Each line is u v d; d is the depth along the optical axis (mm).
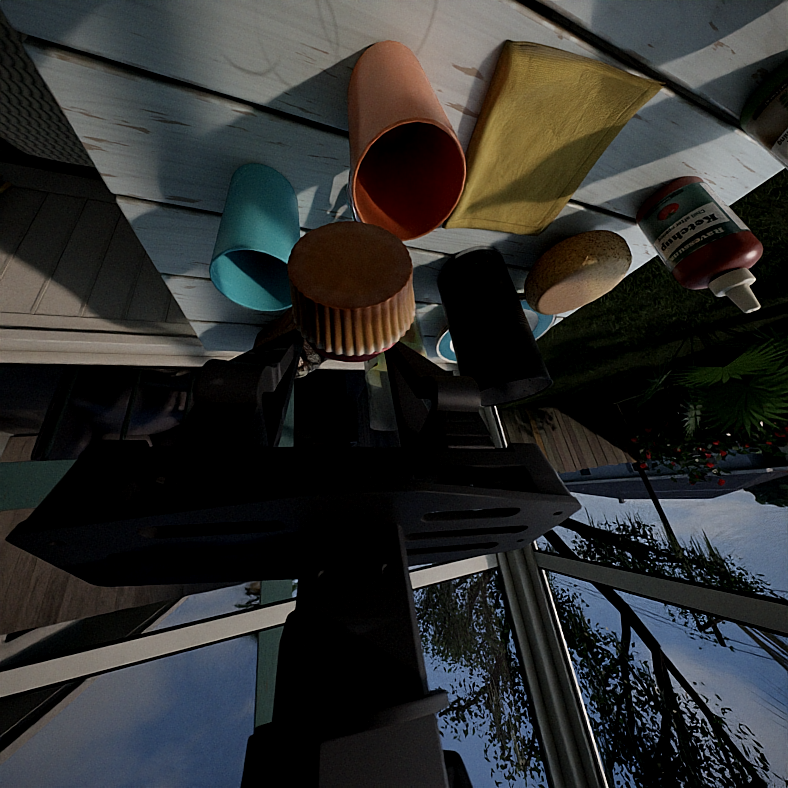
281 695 99
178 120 210
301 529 70
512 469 94
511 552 754
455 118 230
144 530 63
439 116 145
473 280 343
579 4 181
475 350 319
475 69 204
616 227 359
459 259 363
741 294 268
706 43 206
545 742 621
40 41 174
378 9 173
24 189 771
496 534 94
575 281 341
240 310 421
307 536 70
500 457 94
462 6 176
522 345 301
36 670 461
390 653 56
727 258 266
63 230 756
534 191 295
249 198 218
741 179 316
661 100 236
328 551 68
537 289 363
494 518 83
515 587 740
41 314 656
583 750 595
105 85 189
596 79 214
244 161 240
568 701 628
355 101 175
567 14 185
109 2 159
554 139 250
